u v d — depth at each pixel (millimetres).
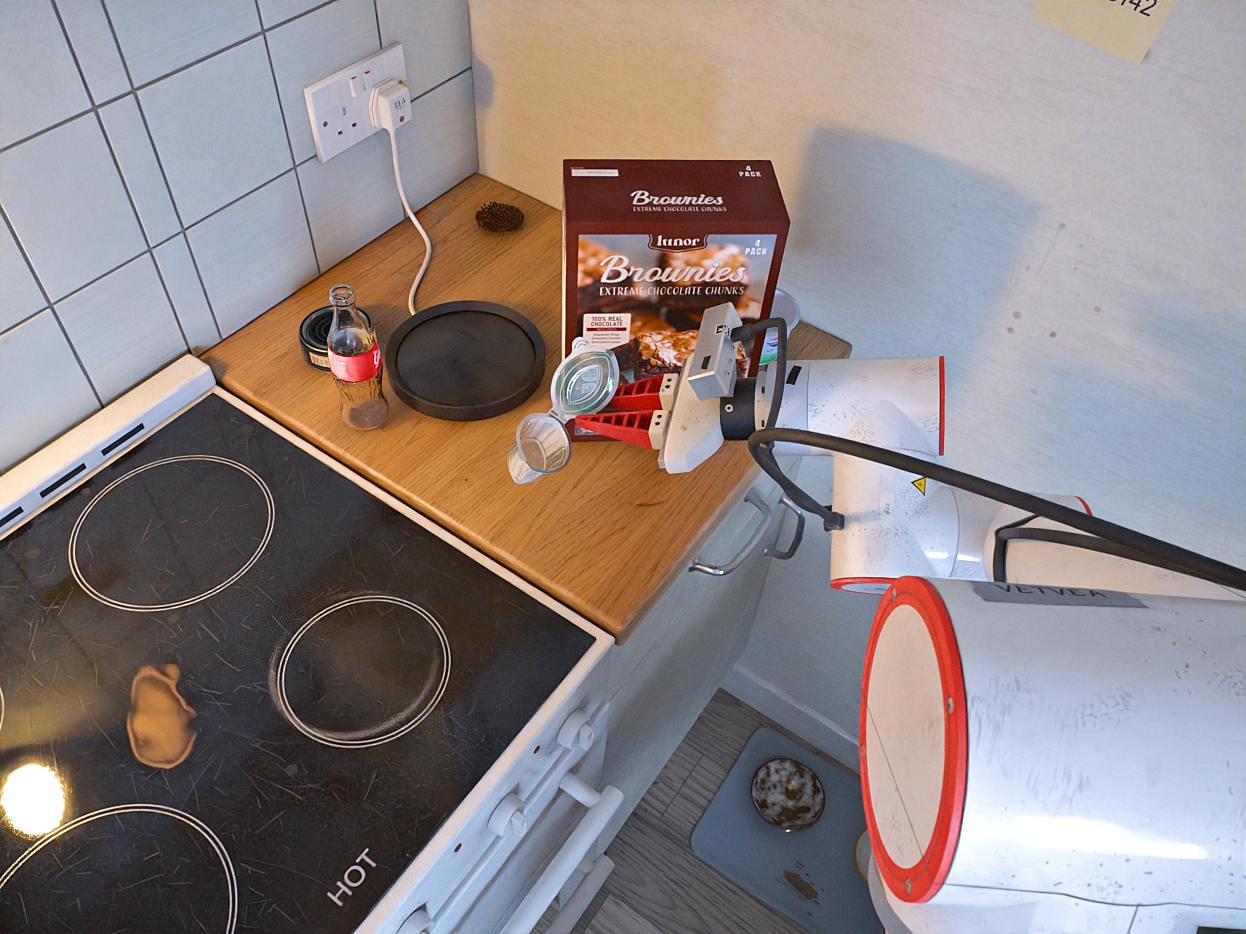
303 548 931
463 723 821
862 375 743
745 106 1047
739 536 1231
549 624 889
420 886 759
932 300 1060
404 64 1130
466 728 819
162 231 969
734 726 1806
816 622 1563
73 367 957
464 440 1027
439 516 964
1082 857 300
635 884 1611
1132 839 298
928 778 321
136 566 909
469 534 950
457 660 860
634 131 1157
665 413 805
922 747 329
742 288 886
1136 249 897
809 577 1500
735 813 1695
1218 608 340
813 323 1179
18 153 815
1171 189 847
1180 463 1007
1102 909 308
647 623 1041
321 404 1051
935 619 326
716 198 851
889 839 357
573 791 949
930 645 329
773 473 631
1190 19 762
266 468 995
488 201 1315
